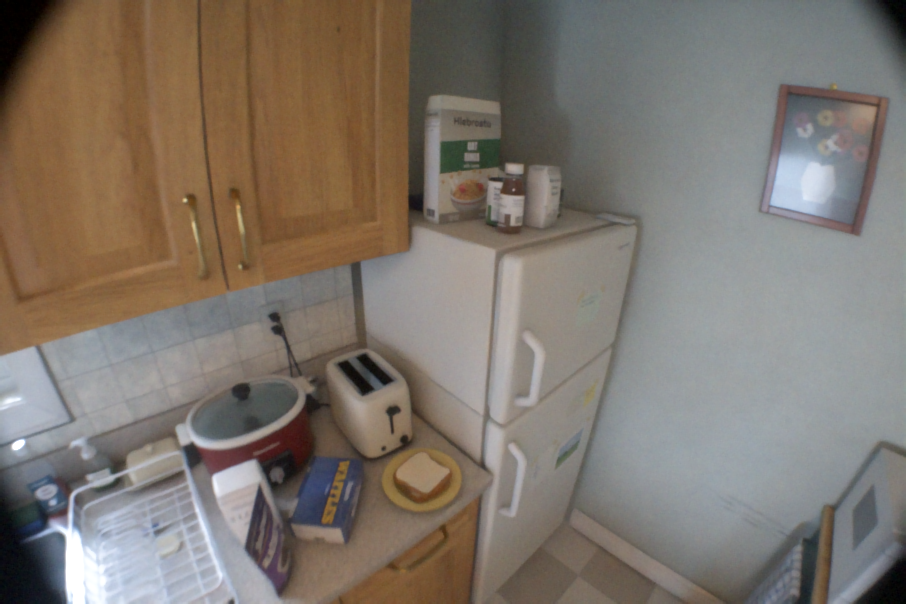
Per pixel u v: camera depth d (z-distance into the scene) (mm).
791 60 670
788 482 890
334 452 901
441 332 882
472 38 1163
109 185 421
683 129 924
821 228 729
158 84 424
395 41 670
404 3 650
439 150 801
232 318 905
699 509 1135
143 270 492
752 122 787
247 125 542
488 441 858
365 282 1106
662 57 900
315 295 1067
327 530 648
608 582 1343
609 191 1145
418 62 1058
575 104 1142
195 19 424
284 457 755
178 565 536
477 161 877
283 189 623
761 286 875
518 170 763
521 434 884
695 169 933
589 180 1185
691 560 1188
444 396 944
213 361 896
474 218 933
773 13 659
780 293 840
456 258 777
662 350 1140
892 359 645
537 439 968
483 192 923
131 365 739
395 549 671
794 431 863
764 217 830
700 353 1047
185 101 461
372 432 849
